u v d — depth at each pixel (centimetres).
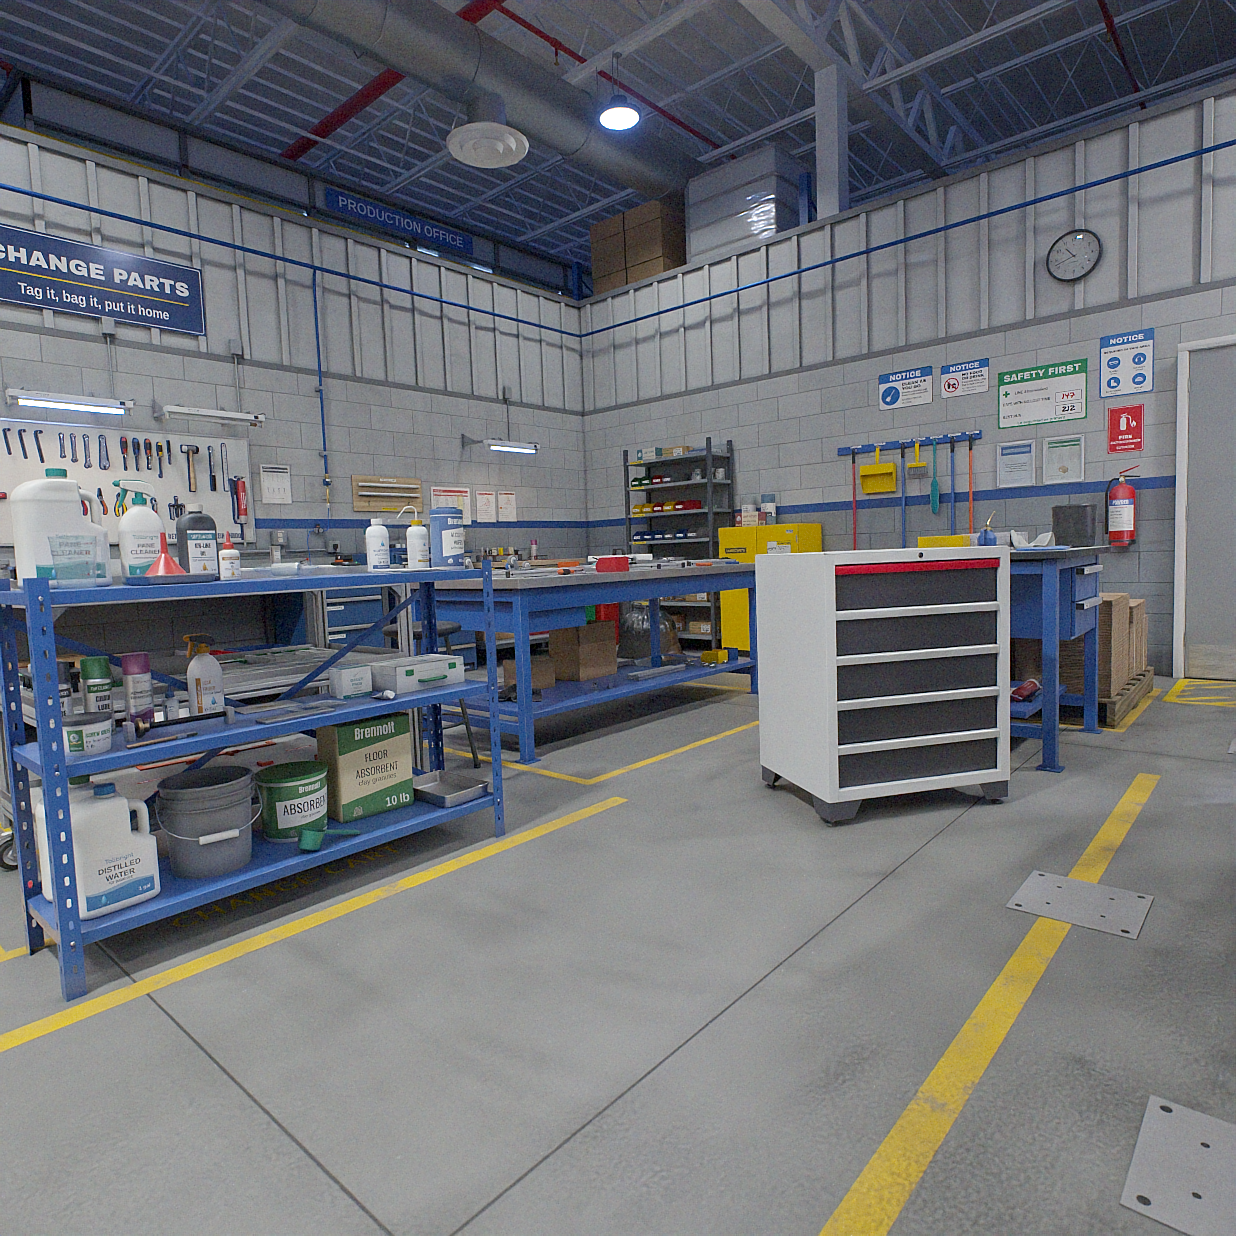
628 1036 151.2
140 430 516.1
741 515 677.0
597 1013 159.2
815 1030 150.9
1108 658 378.3
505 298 752.7
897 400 609.0
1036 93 860.0
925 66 670.8
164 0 656.9
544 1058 145.6
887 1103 130.5
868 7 706.6
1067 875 215.3
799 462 668.9
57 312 485.0
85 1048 154.1
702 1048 146.7
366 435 641.9
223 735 195.0
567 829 266.7
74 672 232.6
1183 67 829.0
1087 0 719.5
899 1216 108.5
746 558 662.3
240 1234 109.7
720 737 388.7
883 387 615.5
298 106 838.1
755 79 814.5
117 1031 159.4
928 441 594.7
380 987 172.1
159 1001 169.9
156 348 524.2
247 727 202.8
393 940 193.2
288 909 212.9
